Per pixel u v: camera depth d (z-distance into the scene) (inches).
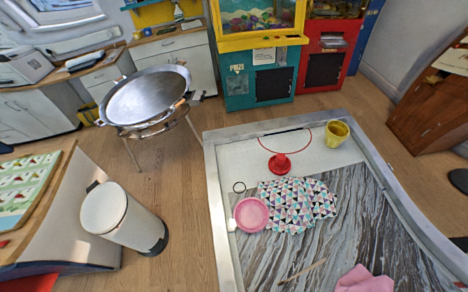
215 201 25.54
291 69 70.05
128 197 38.25
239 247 22.58
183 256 48.60
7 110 70.31
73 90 85.59
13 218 27.24
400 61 71.81
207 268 46.20
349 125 32.22
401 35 68.94
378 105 79.80
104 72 67.72
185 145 74.42
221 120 81.45
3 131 78.00
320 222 23.34
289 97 81.35
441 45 57.77
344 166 28.21
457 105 45.78
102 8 62.76
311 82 82.38
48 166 34.48
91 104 88.16
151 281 44.36
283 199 23.99
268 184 27.42
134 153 74.45
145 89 54.71
